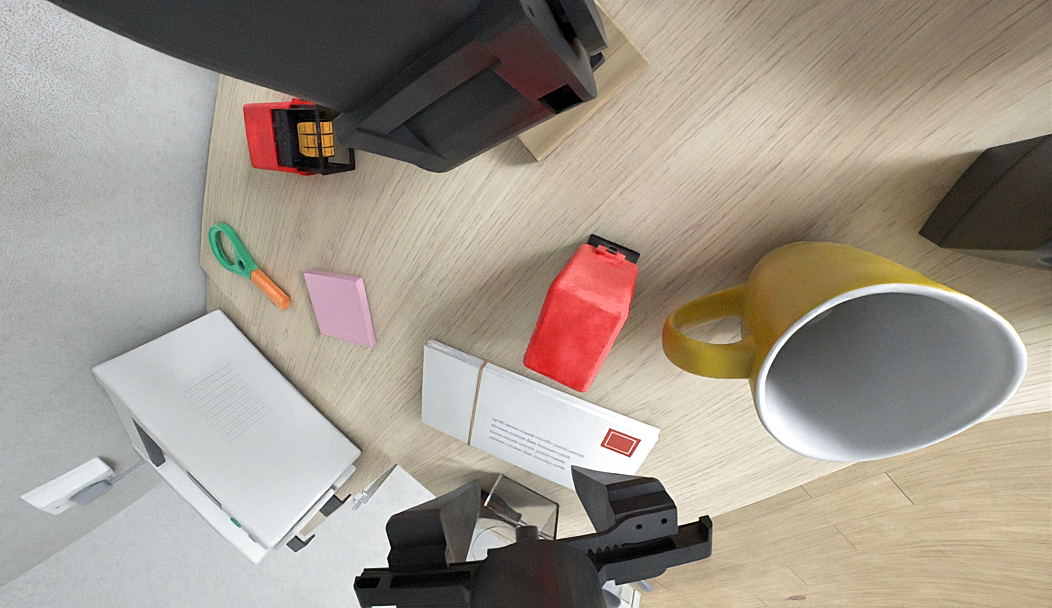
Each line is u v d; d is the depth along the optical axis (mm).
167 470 569
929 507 925
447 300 312
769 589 1359
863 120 154
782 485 271
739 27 157
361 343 368
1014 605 976
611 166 216
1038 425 739
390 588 143
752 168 186
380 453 543
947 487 879
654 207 217
